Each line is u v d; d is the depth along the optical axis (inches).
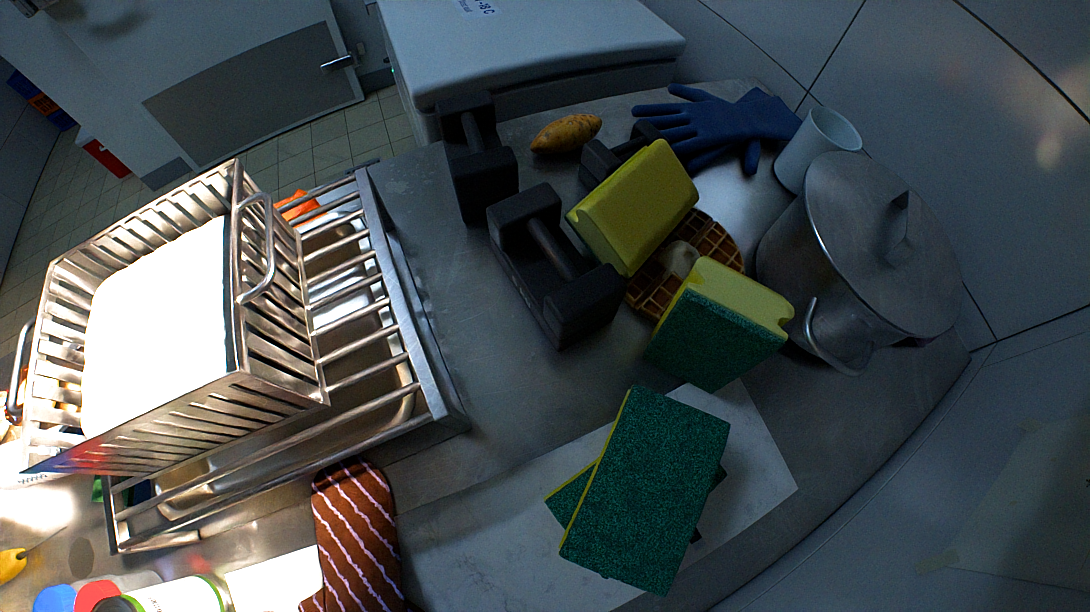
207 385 6.26
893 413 16.30
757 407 15.99
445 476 13.89
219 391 6.77
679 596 12.67
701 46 32.82
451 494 13.52
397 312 11.90
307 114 64.44
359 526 12.34
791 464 15.05
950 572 6.86
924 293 12.11
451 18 27.58
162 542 9.24
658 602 12.55
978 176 15.96
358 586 10.91
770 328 10.79
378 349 15.37
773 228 17.21
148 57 37.09
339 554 11.62
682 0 31.59
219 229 9.21
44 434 5.45
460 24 27.16
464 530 13.03
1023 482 7.42
